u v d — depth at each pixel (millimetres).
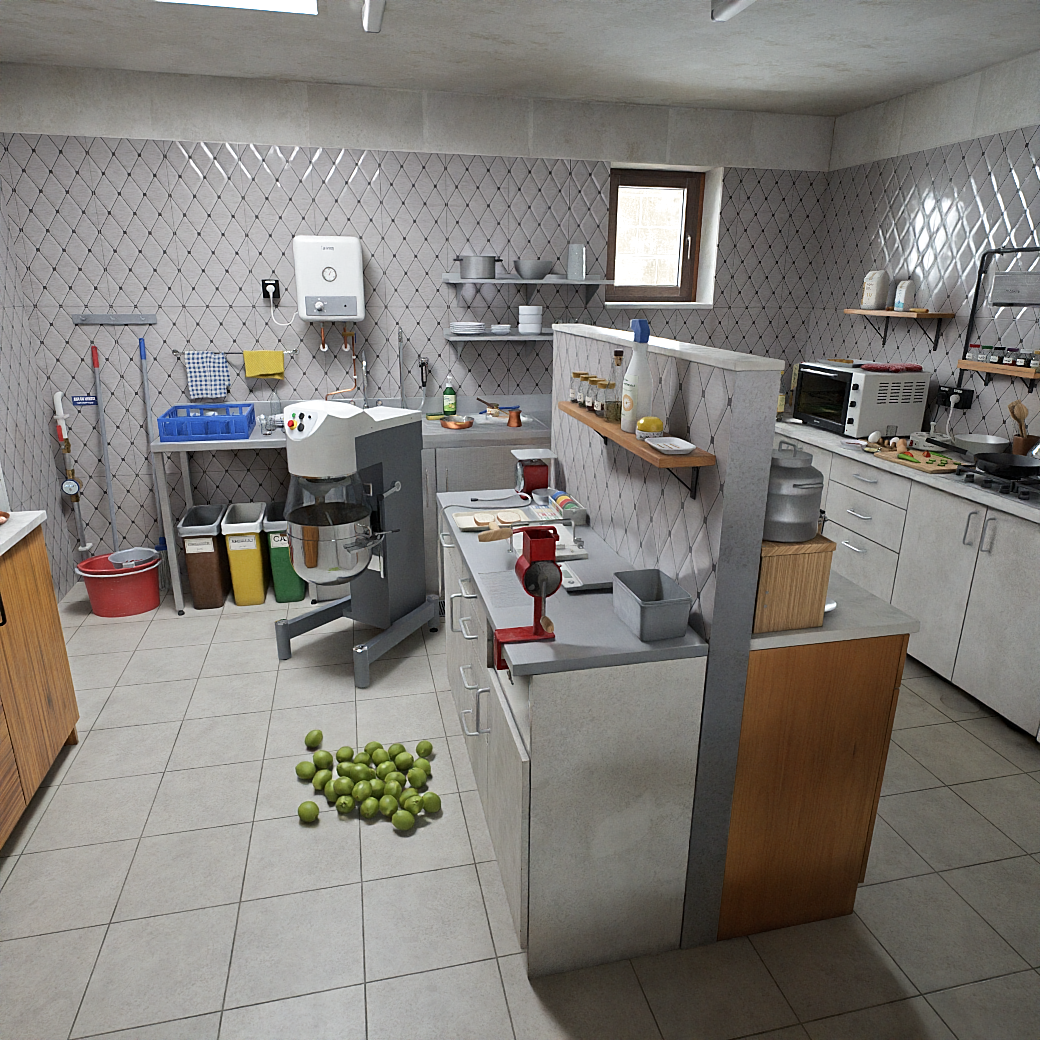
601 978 1840
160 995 1785
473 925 1988
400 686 3157
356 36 3044
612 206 4460
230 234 3862
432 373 4313
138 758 2667
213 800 2455
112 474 4082
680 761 1735
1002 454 3025
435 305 4202
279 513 4164
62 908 2029
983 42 3043
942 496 3003
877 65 3375
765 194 4443
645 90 3850
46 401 3901
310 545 3005
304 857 2216
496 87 3819
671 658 1642
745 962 1887
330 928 1974
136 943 1924
